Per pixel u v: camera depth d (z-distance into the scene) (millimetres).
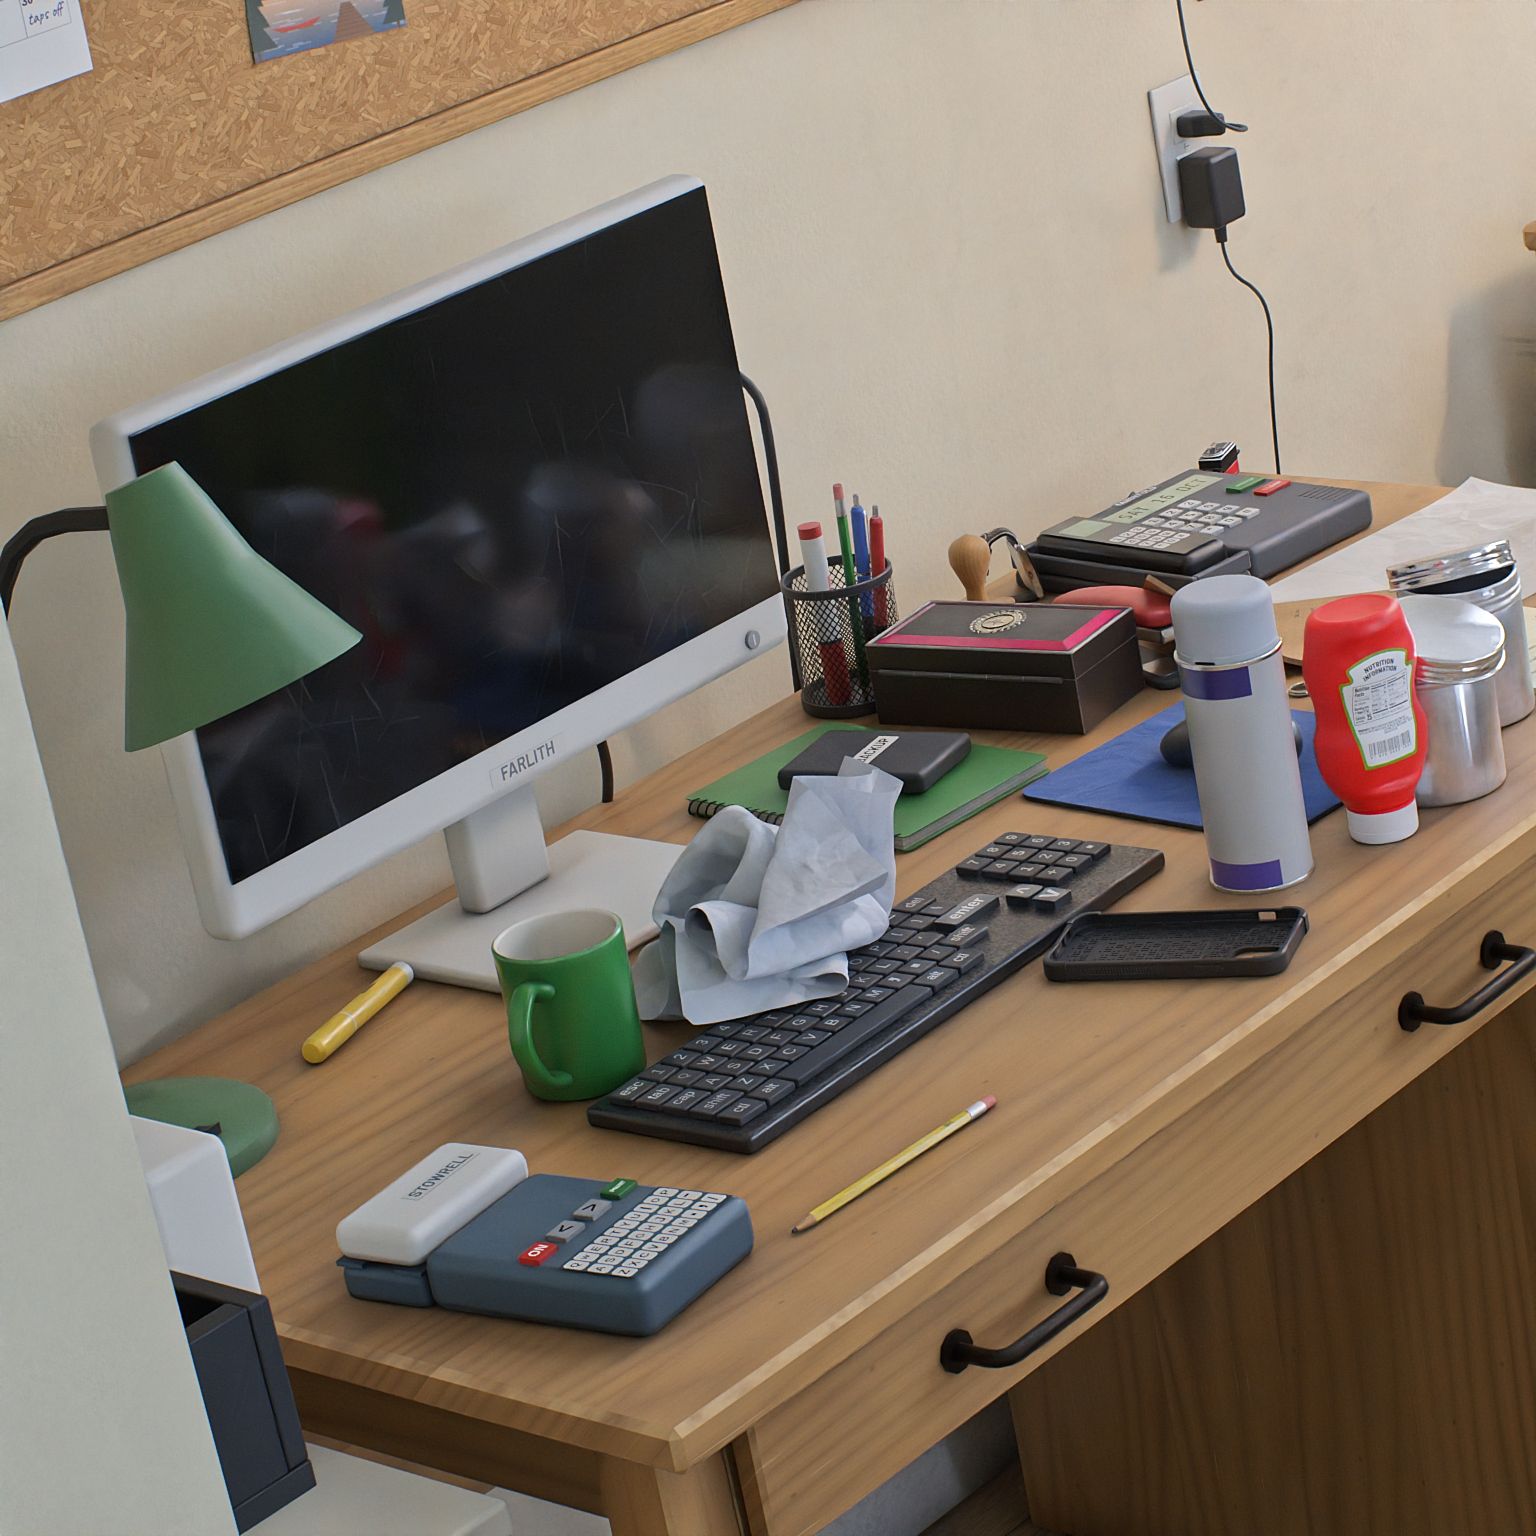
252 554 2553
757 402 3300
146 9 2918
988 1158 2561
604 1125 2681
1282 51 3904
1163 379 3808
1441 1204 3242
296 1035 2898
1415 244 4083
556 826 3290
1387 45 4026
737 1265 2485
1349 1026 2791
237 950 3060
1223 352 3870
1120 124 3737
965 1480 3700
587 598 3007
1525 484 4255
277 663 2508
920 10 3531
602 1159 2645
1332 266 3985
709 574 3096
